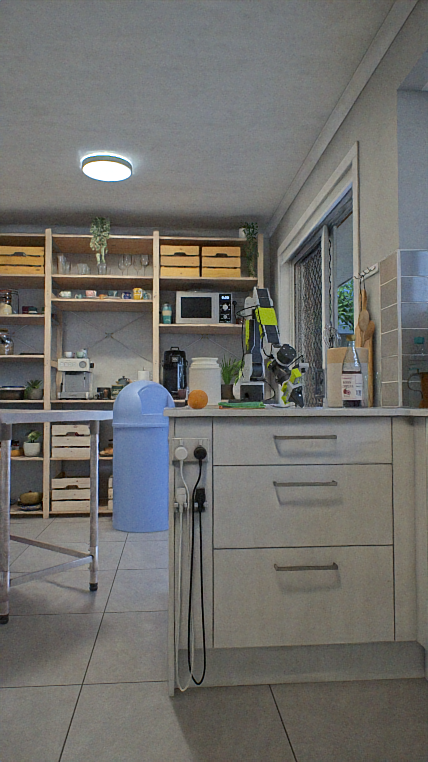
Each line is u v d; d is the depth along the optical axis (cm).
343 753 142.1
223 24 224.1
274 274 478.7
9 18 220.4
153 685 176.1
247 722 155.8
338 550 175.0
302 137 320.7
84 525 401.8
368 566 175.6
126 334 486.9
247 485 173.5
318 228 366.8
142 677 181.2
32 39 233.2
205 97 278.2
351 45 237.6
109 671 185.3
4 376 477.4
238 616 171.8
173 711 161.4
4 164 356.6
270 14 218.4
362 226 262.0
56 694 170.8
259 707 163.4
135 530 380.0
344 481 175.9
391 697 168.8
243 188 397.8
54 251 477.7
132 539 361.1
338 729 152.4
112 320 486.4
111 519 421.8
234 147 333.2
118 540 358.5
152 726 154.0
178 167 361.7
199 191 403.4
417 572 175.3
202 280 447.9
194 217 460.7
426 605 169.2
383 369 234.2
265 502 173.7
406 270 219.8
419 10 202.7
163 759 139.8
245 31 228.4
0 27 225.7
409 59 211.1
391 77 228.1
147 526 380.4
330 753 142.1
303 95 276.5
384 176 235.4
